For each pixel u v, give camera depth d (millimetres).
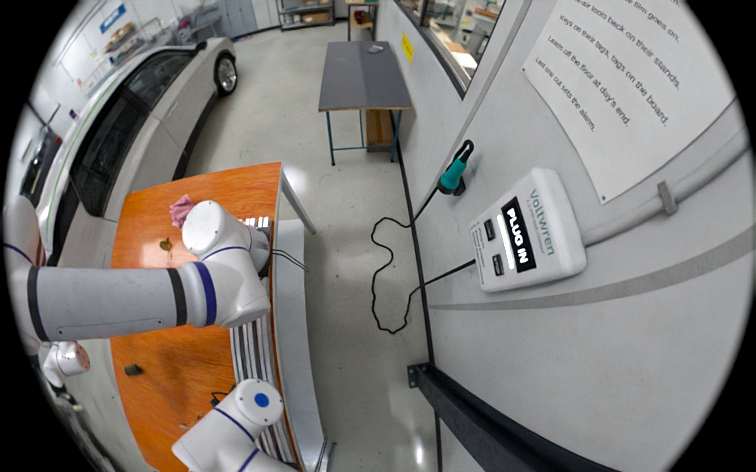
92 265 489
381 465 1061
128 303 180
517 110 487
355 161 2017
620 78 157
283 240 1460
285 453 453
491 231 540
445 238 1140
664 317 115
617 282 238
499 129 590
